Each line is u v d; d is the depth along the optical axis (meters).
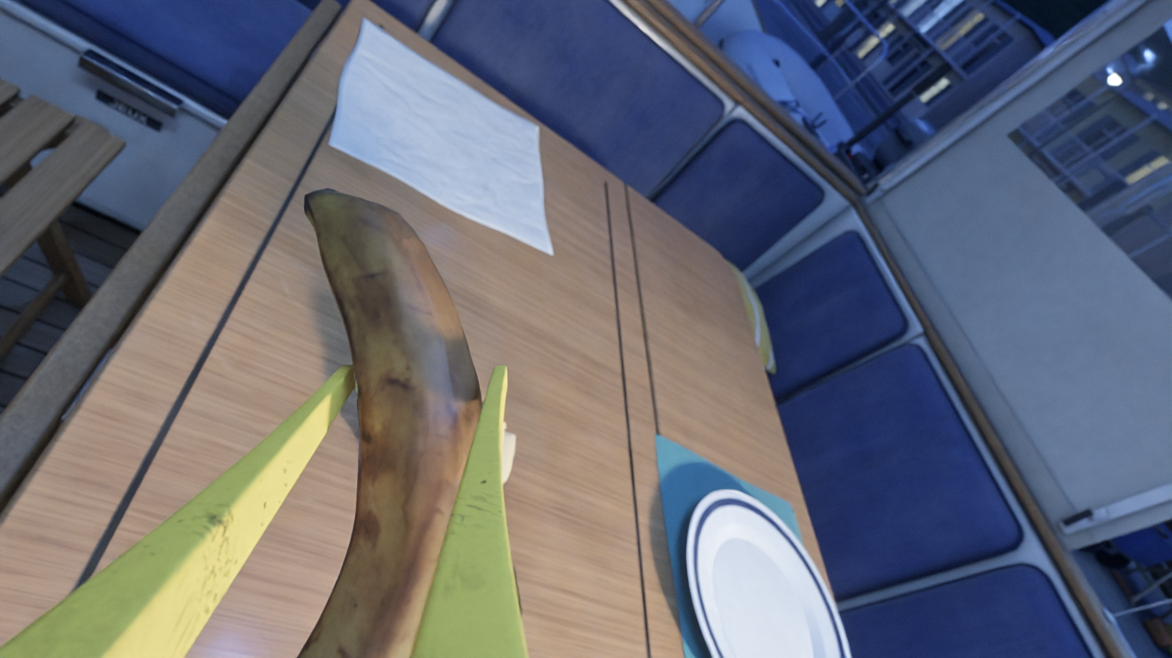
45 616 0.093
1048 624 1.006
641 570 0.592
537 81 1.469
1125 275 1.188
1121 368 1.132
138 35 0.961
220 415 0.422
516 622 0.093
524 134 0.965
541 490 0.570
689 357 0.899
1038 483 1.150
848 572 1.264
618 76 1.471
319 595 0.398
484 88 0.969
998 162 1.517
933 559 1.173
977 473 1.195
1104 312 1.189
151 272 0.484
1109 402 1.121
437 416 0.166
